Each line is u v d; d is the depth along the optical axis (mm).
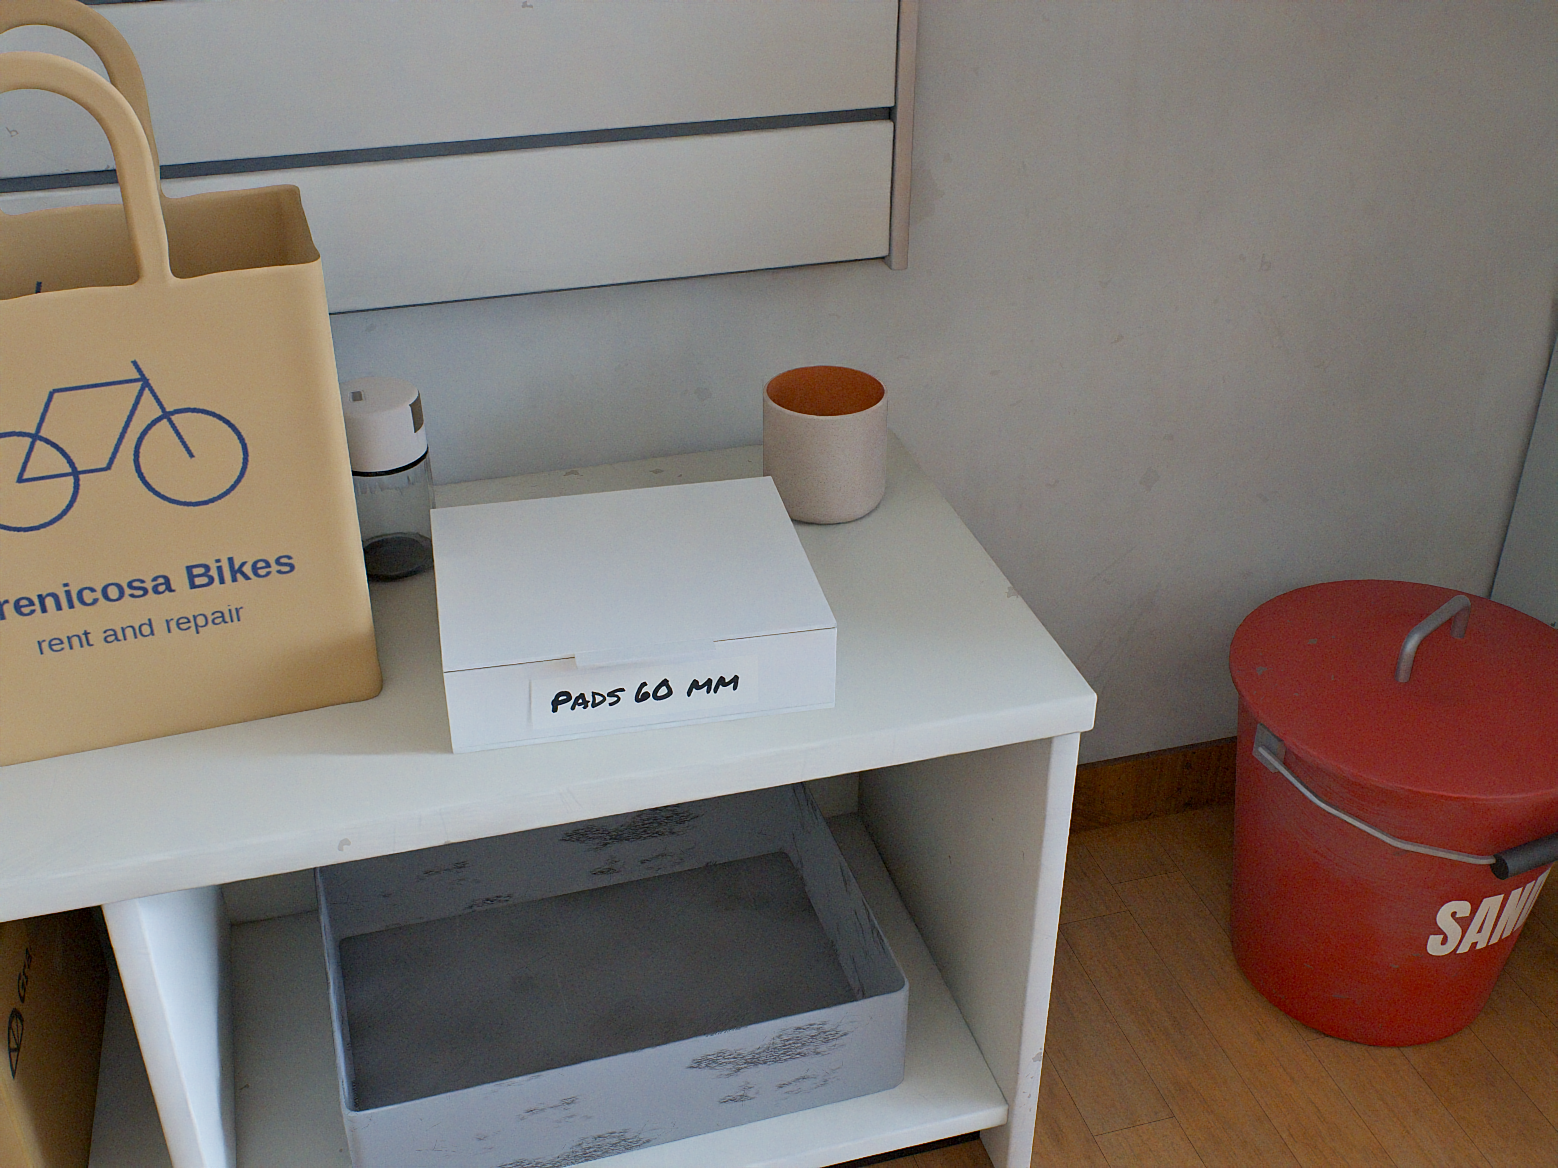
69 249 882
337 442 854
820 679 918
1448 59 1217
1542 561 1413
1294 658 1225
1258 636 1261
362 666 922
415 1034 1178
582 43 1012
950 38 1106
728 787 901
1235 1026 1299
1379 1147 1200
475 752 895
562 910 1286
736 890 1306
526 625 898
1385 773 1125
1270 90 1190
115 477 825
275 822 845
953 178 1156
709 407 1192
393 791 867
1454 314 1334
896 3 1053
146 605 864
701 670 898
